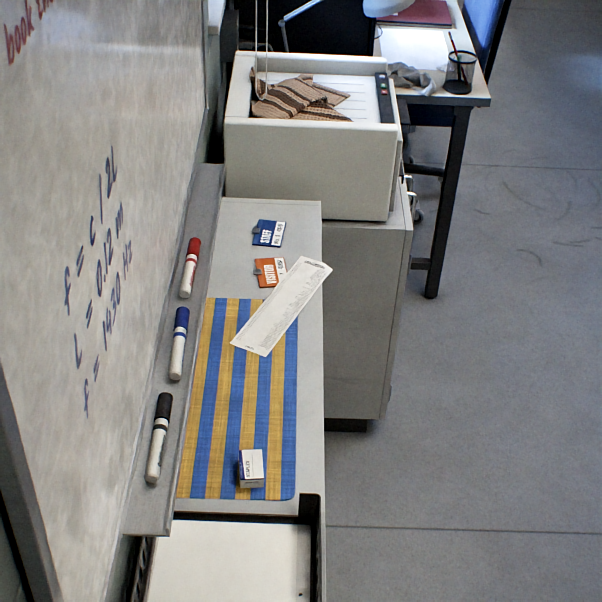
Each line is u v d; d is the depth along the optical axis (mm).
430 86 2384
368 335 2157
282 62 2061
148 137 1036
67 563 714
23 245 565
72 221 690
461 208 3311
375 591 2019
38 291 603
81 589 768
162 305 1201
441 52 2619
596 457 2371
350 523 2164
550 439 2415
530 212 3313
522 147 3707
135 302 988
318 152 1834
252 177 1874
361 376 2251
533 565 2095
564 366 2650
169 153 1216
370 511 2195
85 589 784
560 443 2405
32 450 602
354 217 1943
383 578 2047
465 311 2832
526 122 3889
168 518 942
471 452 2364
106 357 839
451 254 3075
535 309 2858
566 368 2643
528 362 2656
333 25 2270
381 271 2025
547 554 2121
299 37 2291
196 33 1488
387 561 2084
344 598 2001
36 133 585
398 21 2754
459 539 2142
